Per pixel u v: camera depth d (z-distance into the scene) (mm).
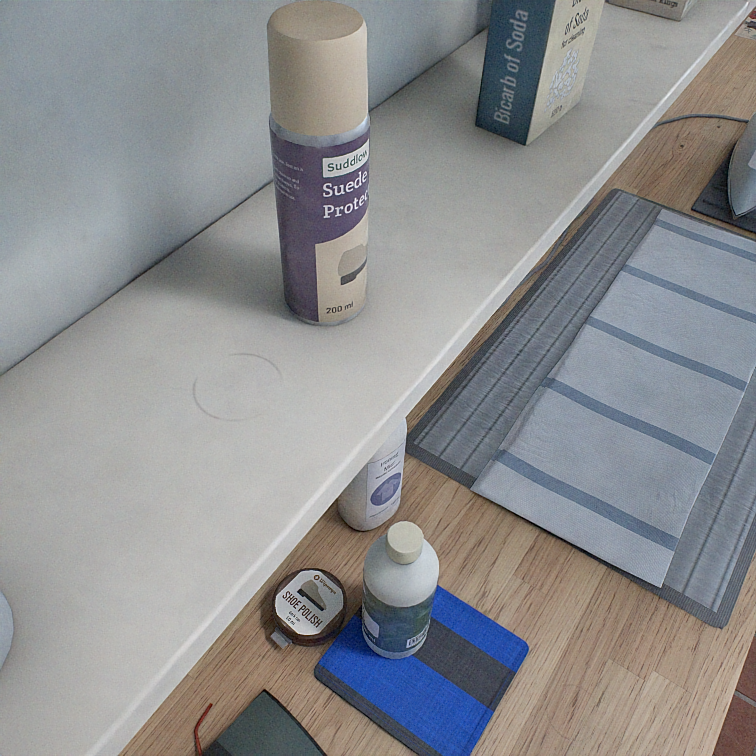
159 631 327
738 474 871
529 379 961
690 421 920
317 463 389
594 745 675
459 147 596
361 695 695
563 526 815
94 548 353
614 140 610
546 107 594
